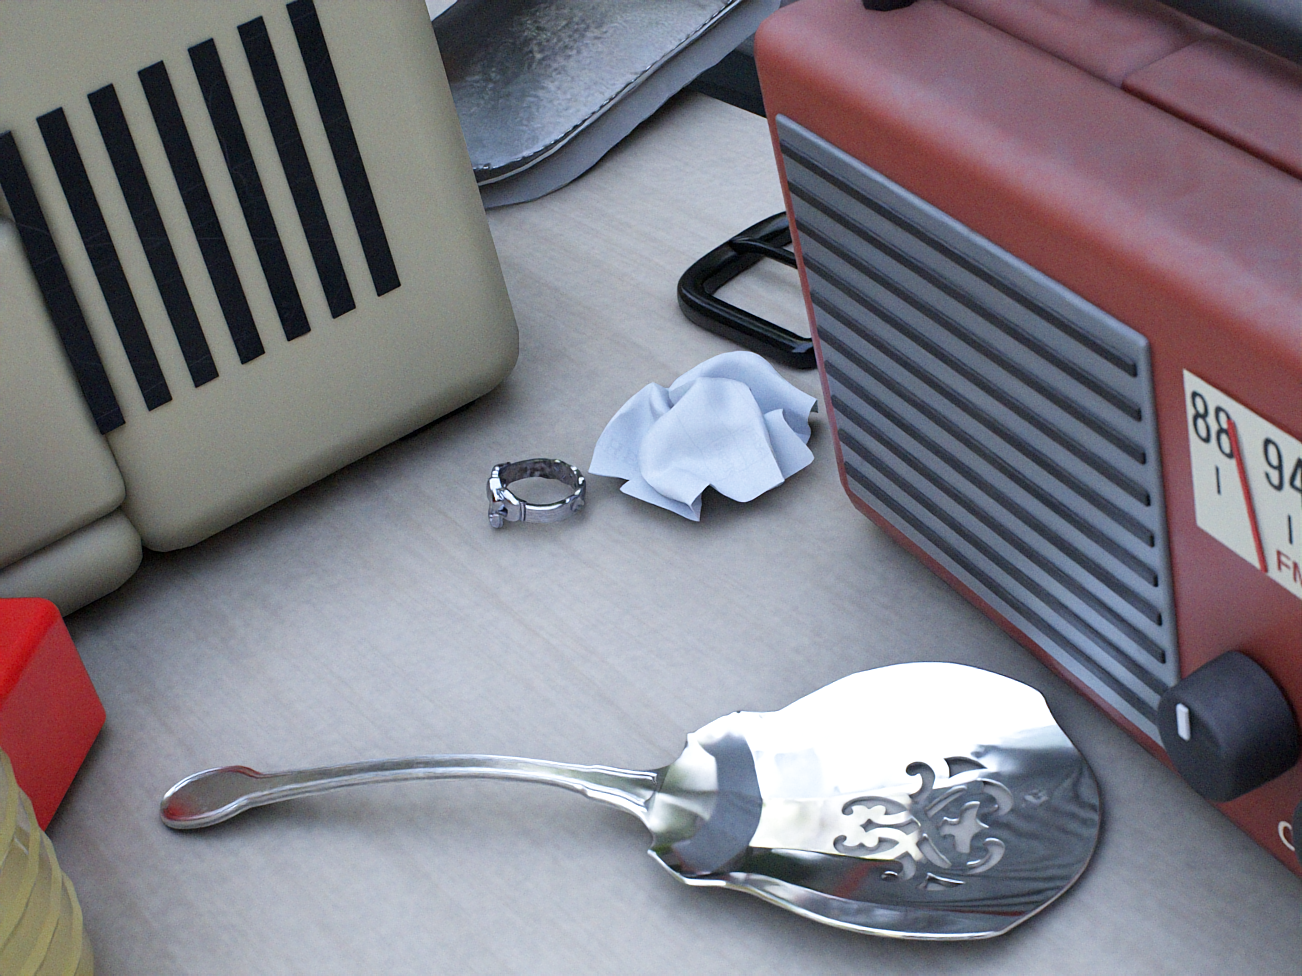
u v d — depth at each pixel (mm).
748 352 540
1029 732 443
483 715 488
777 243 613
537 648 502
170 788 490
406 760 459
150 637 536
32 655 477
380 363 546
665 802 442
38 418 505
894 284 425
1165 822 421
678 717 474
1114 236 354
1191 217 348
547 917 436
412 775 454
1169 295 345
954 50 409
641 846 446
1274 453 336
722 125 680
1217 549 365
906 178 406
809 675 476
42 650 481
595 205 657
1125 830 422
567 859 448
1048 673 461
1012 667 465
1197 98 378
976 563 449
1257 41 327
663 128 687
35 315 495
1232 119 370
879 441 464
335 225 524
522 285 629
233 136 501
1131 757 437
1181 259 343
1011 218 378
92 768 501
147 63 484
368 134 519
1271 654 364
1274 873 405
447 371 557
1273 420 333
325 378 540
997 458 419
